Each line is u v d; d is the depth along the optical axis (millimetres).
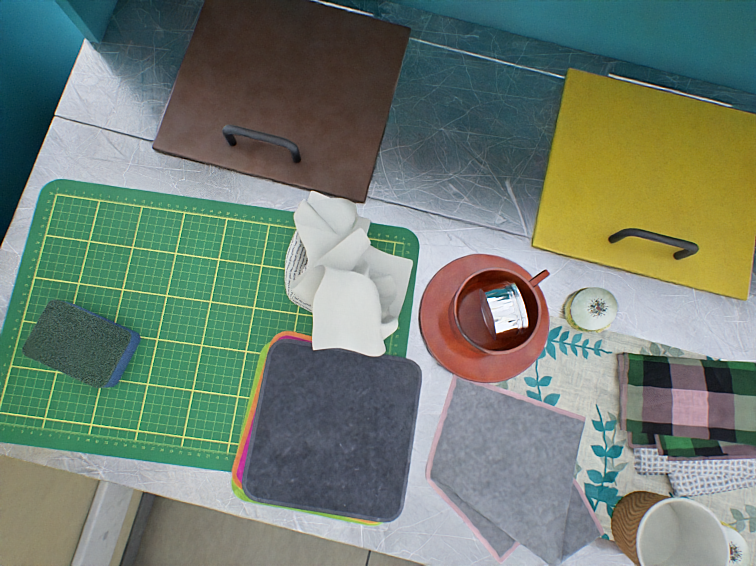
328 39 619
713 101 625
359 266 545
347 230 533
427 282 577
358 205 590
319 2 628
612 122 615
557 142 607
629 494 540
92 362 512
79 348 514
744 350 578
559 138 608
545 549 512
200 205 580
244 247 573
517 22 621
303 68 611
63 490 870
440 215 593
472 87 623
